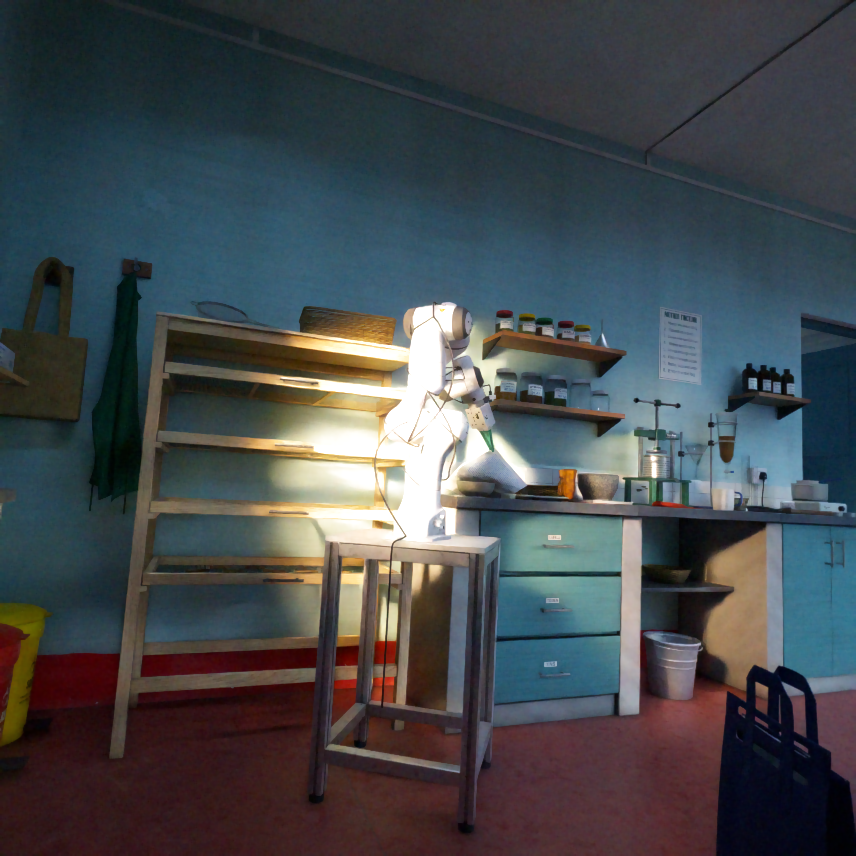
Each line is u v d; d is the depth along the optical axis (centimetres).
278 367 237.5
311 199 251.1
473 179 280.9
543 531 220.0
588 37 244.6
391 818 147.9
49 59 218.8
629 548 233.6
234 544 229.0
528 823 149.1
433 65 265.8
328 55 259.0
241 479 231.9
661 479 273.2
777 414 342.8
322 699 155.2
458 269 274.2
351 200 257.6
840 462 407.2
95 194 220.9
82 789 153.2
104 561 212.5
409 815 149.7
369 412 253.1
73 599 208.1
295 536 237.7
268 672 188.3
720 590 271.1
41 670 203.1
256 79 246.5
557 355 289.3
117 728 171.3
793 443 345.8
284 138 248.9
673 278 321.9
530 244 289.8
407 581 206.7
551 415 281.3
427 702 215.7
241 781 161.8
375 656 245.7
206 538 225.5
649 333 312.7
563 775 175.8
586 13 232.5
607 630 226.9
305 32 250.6
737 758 120.2
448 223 274.2
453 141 278.5
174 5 236.7
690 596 298.0
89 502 212.3
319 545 240.9
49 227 214.5
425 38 250.1
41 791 151.2
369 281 257.7
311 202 251.0
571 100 284.0
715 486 320.1
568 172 301.6
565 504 220.9
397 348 212.0
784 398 317.5
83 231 218.4
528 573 218.8
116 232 222.5
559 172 299.6
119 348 210.8
